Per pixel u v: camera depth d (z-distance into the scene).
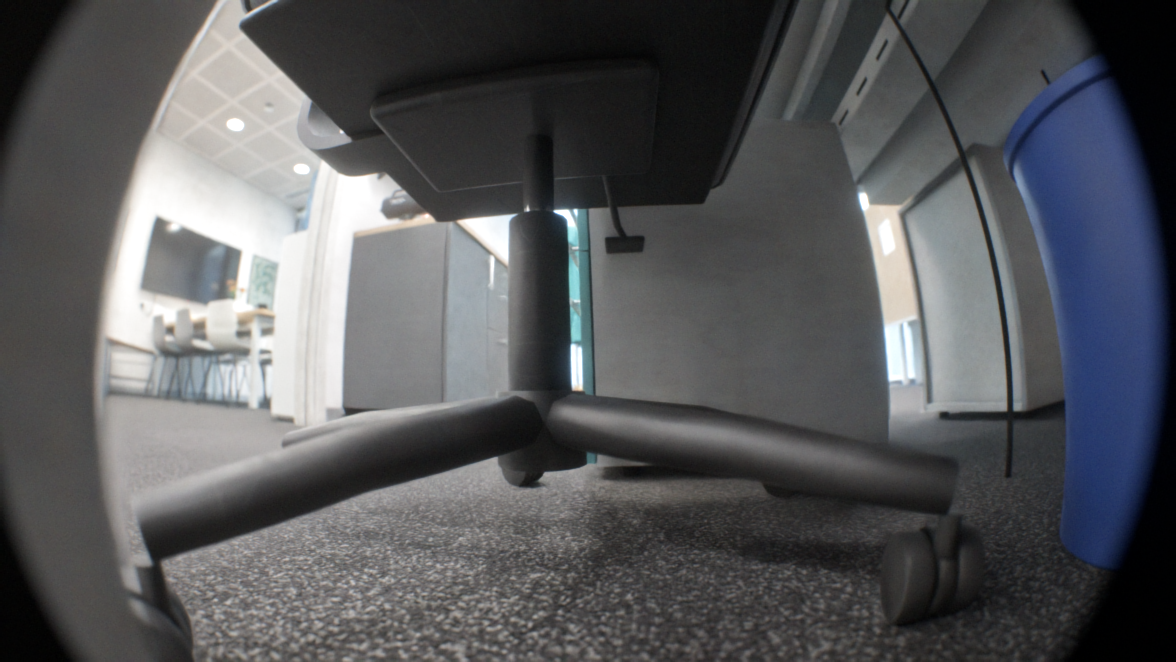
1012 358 0.531
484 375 2.003
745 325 0.612
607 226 0.676
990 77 0.360
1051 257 0.134
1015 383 0.518
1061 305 0.130
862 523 0.285
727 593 0.216
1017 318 0.505
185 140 3.092
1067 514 0.106
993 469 0.302
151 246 2.900
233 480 0.121
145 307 2.885
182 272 3.367
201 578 0.169
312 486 0.147
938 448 0.490
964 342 0.708
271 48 0.224
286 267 1.861
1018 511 0.181
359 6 0.211
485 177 0.441
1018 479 0.241
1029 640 0.060
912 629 0.120
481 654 0.162
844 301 0.585
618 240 0.577
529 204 0.354
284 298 1.832
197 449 0.620
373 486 0.179
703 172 0.479
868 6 0.431
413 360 1.649
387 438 0.191
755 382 0.597
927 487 0.129
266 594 0.180
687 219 0.653
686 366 0.620
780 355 0.595
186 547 0.094
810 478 0.172
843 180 0.611
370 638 0.162
